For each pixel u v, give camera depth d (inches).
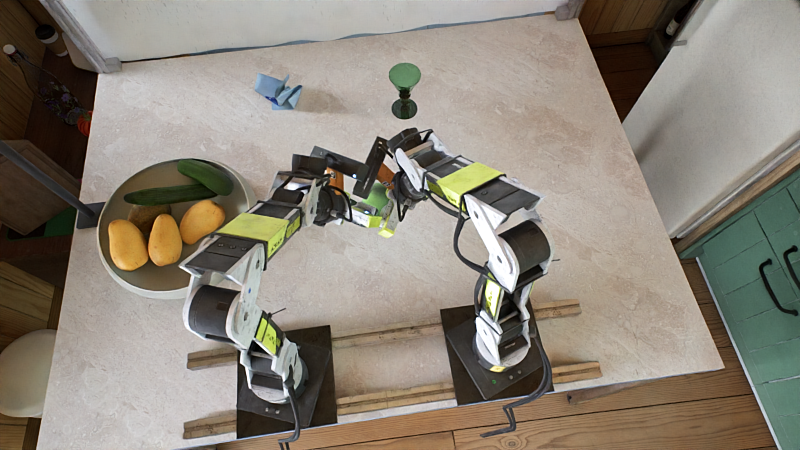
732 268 65.35
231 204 44.16
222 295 22.53
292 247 43.08
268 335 27.11
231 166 46.87
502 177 25.35
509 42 53.00
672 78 68.97
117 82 51.64
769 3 52.02
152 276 41.07
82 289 41.81
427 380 37.99
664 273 41.36
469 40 53.25
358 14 51.71
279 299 41.05
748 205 61.32
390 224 36.05
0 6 68.98
